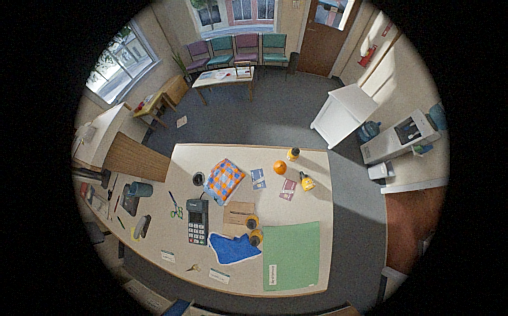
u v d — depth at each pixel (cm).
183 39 117.7
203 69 200.2
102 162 13.6
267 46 145.6
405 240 67.4
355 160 121.7
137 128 116.1
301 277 26.5
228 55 155.0
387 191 92.0
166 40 112.0
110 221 29.7
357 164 119.4
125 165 22.1
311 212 37.2
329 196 39.1
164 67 136.7
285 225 35.7
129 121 99.4
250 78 121.5
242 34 126.6
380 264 63.5
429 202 79.2
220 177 39.9
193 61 159.6
